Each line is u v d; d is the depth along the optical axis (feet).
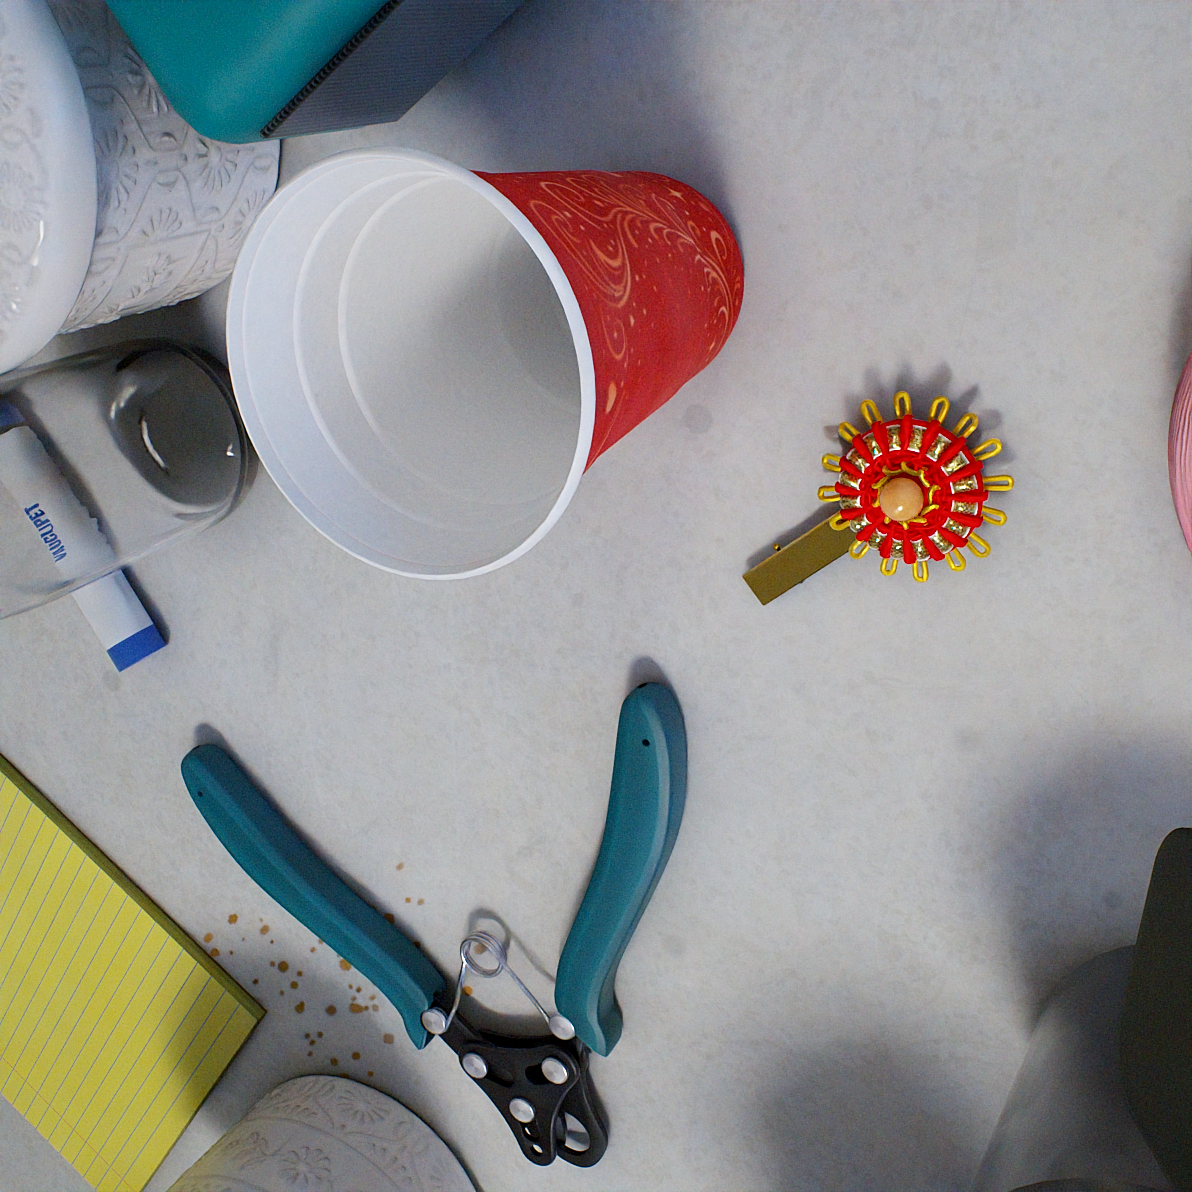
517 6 1.094
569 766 1.380
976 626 1.149
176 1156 1.886
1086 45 0.977
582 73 1.145
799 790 1.274
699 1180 1.482
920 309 1.086
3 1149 2.074
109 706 1.652
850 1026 1.333
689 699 1.294
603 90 1.142
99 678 1.644
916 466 1.080
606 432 0.913
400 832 1.510
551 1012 1.498
